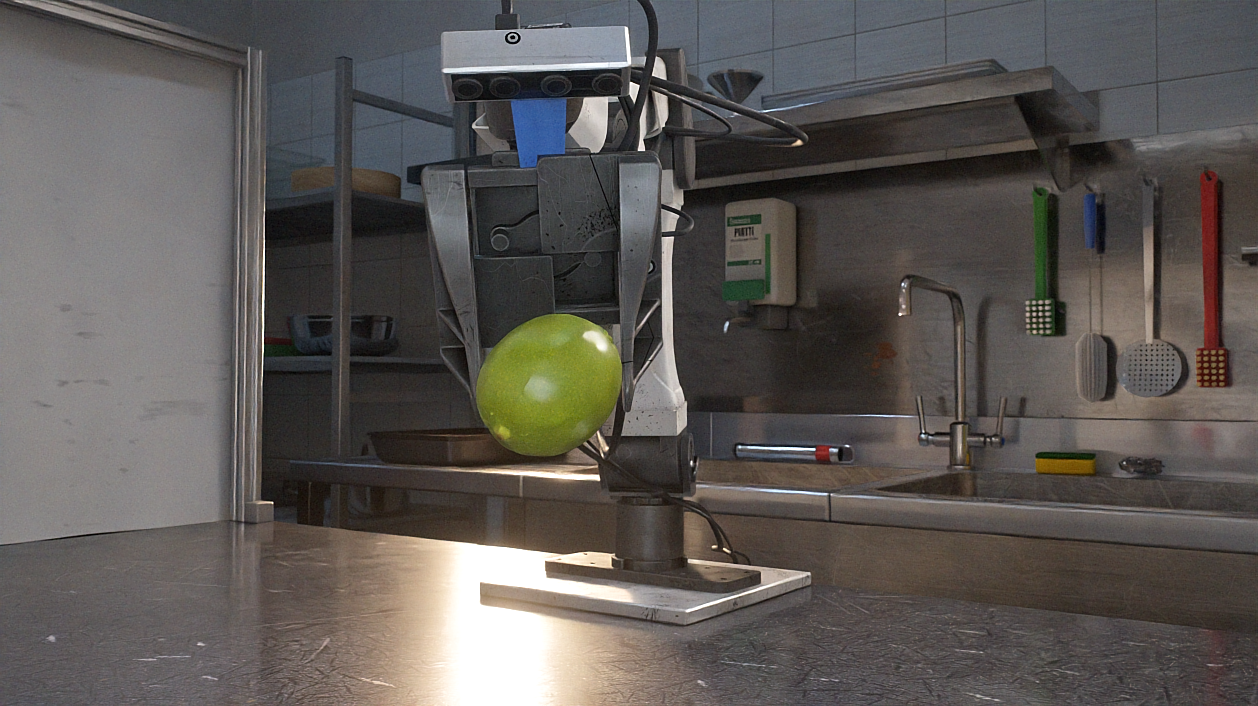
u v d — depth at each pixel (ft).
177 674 2.312
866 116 6.548
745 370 8.280
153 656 2.465
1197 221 6.578
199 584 3.363
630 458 3.135
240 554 3.966
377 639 2.636
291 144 11.381
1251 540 4.384
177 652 2.503
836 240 7.892
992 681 2.272
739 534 5.726
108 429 4.572
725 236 8.016
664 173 3.037
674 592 3.029
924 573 5.165
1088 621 2.859
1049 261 7.055
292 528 4.696
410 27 10.438
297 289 11.264
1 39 4.235
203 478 4.887
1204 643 2.615
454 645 2.577
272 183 11.539
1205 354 6.316
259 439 4.996
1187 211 6.610
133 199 4.660
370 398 8.652
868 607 3.035
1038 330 6.915
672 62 2.924
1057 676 2.312
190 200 4.864
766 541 5.636
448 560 3.840
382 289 10.556
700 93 2.232
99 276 4.554
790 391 8.064
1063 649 2.552
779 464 7.568
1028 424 7.049
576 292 1.936
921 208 7.543
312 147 11.193
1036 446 7.018
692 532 5.887
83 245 4.501
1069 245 6.988
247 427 4.946
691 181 3.132
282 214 9.676
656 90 2.238
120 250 4.617
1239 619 4.428
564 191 1.790
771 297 7.775
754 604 3.073
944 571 5.111
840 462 7.534
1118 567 4.689
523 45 1.722
